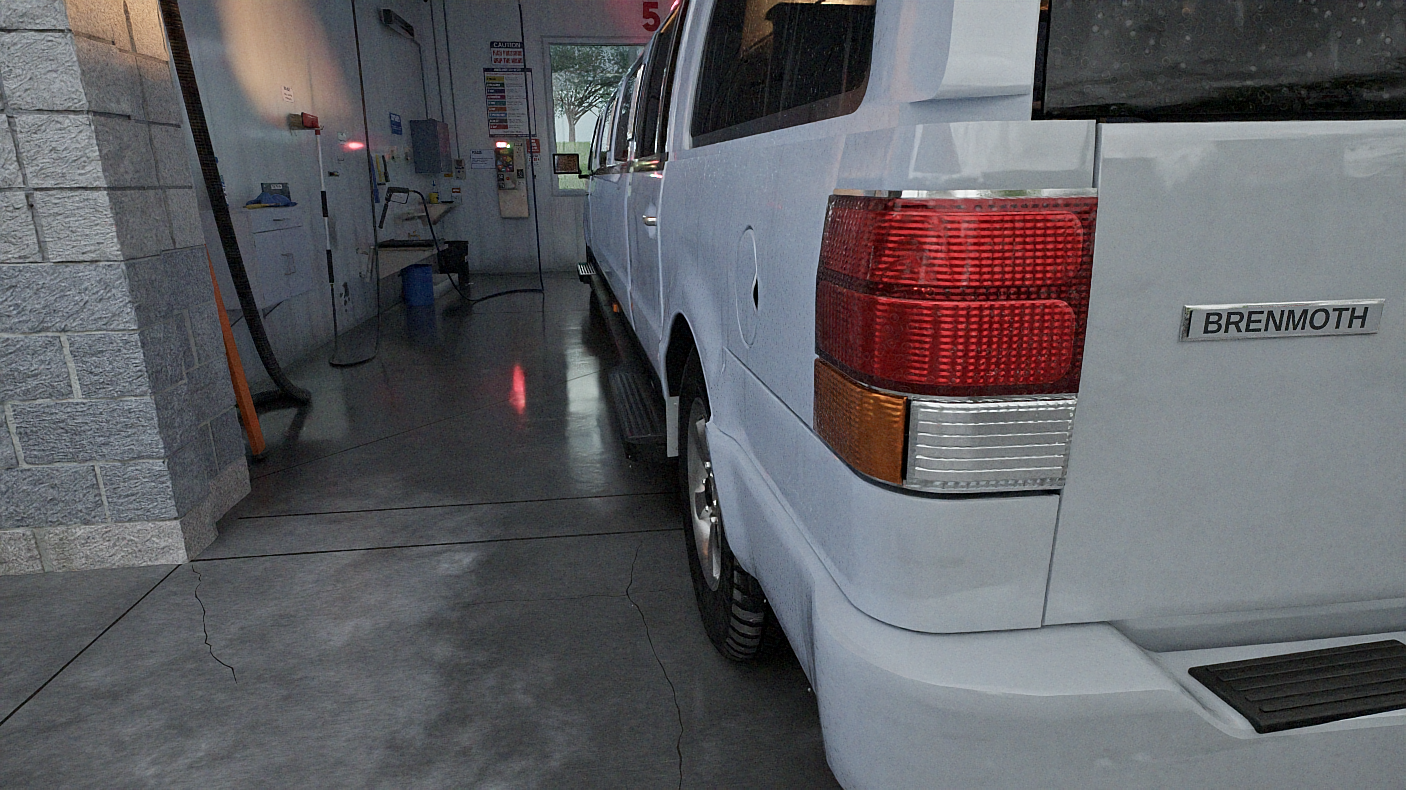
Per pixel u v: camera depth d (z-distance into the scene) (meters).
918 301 0.692
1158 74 0.669
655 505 2.840
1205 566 0.799
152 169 2.477
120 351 2.266
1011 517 0.753
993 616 0.787
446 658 1.950
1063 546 0.773
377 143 7.270
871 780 0.804
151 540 2.428
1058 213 0.668
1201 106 0.675
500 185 9.562
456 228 9.815
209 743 1.671
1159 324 0.713
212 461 2.744
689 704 1.768
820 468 0.913
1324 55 0.683
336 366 5.038
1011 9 0.666
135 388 2.302
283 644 2.021
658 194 2.246
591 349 5.446
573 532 2.632
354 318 6.421
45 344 2.240
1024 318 0.686
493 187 9.736
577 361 5.093
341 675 1.890
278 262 4.392
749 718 1.720
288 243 4.536
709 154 1.626
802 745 1.637
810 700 1.776
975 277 0.675
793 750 1.623
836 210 0.807
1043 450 0.727
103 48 2.169
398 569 2.399
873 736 0.777
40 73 2.061
